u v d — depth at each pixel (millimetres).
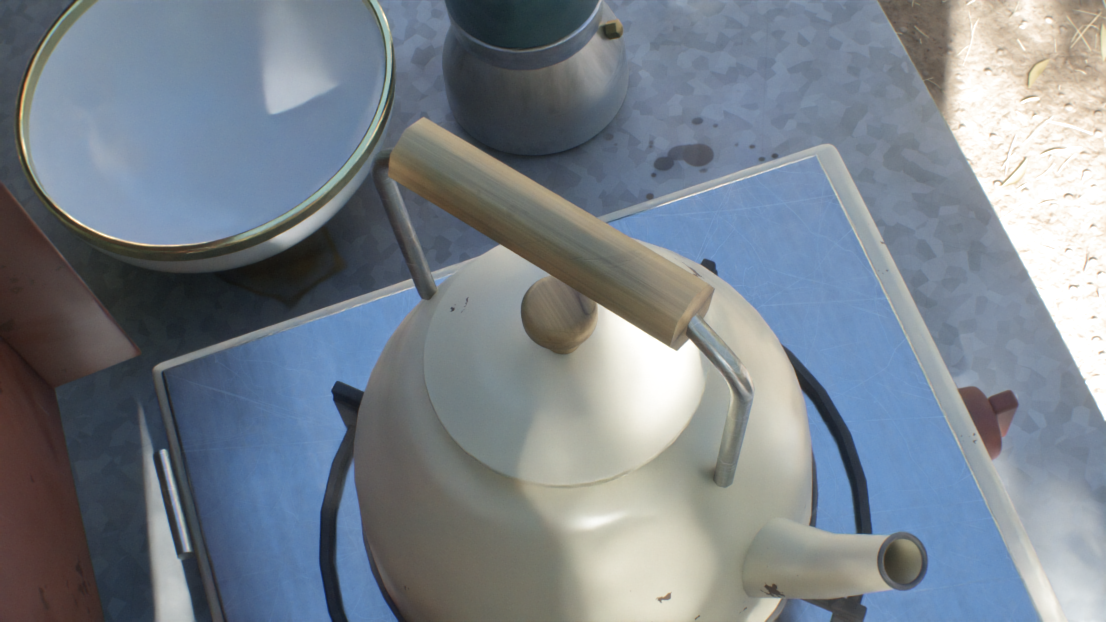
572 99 840
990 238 829
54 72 848
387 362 585
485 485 531
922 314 812
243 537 689
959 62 1924
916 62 1927
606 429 517
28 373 694
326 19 874
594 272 452
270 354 729
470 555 545
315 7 875
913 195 844
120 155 871
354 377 720
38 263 640
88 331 693
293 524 690
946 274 822
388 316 733
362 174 800
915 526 670
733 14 907
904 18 1959
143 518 792
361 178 802
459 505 536
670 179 859
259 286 848
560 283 511
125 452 809
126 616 769
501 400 522
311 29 882
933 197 843
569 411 518
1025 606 650
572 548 530
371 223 860
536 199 462
